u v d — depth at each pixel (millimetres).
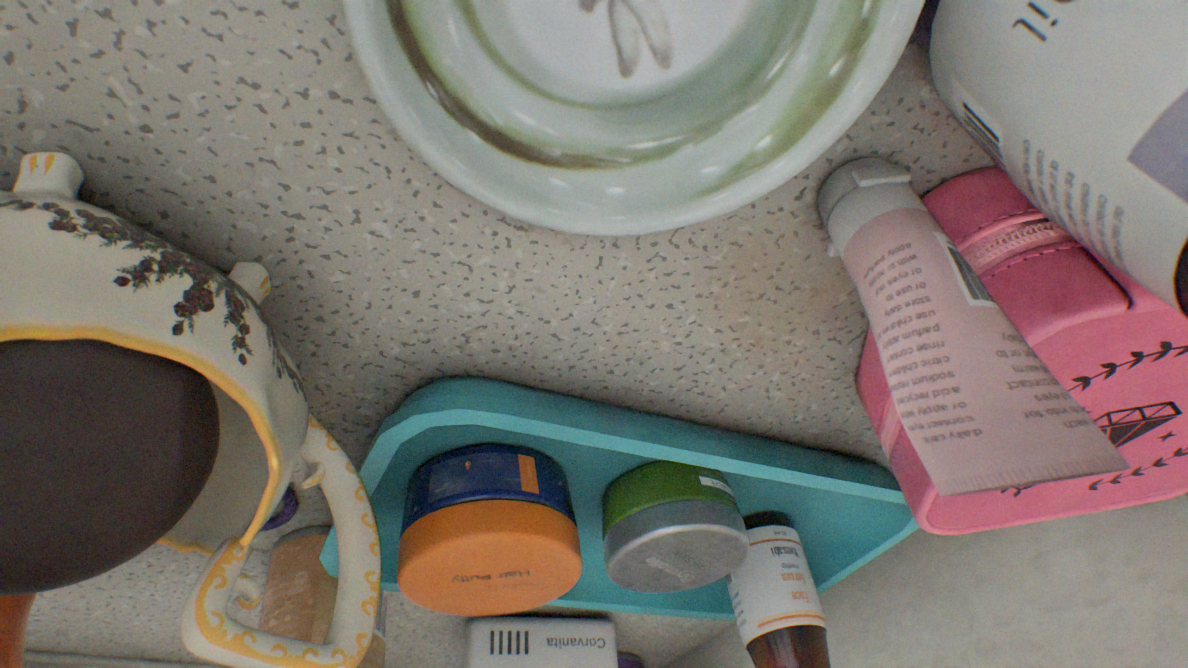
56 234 125
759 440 249
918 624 306
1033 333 150
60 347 129
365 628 171
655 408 238
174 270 138
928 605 304
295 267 178
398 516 261
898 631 313
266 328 153
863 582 335
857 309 214
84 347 132
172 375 146
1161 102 96
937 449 128
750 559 277
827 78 138
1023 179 126
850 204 165
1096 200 108
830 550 305
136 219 162
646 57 140
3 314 112
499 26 132
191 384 150
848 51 134
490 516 213
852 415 255
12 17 128
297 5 133
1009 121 121
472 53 133
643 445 213
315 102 147
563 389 225
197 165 154
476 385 205
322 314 190
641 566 248
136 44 135
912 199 161
